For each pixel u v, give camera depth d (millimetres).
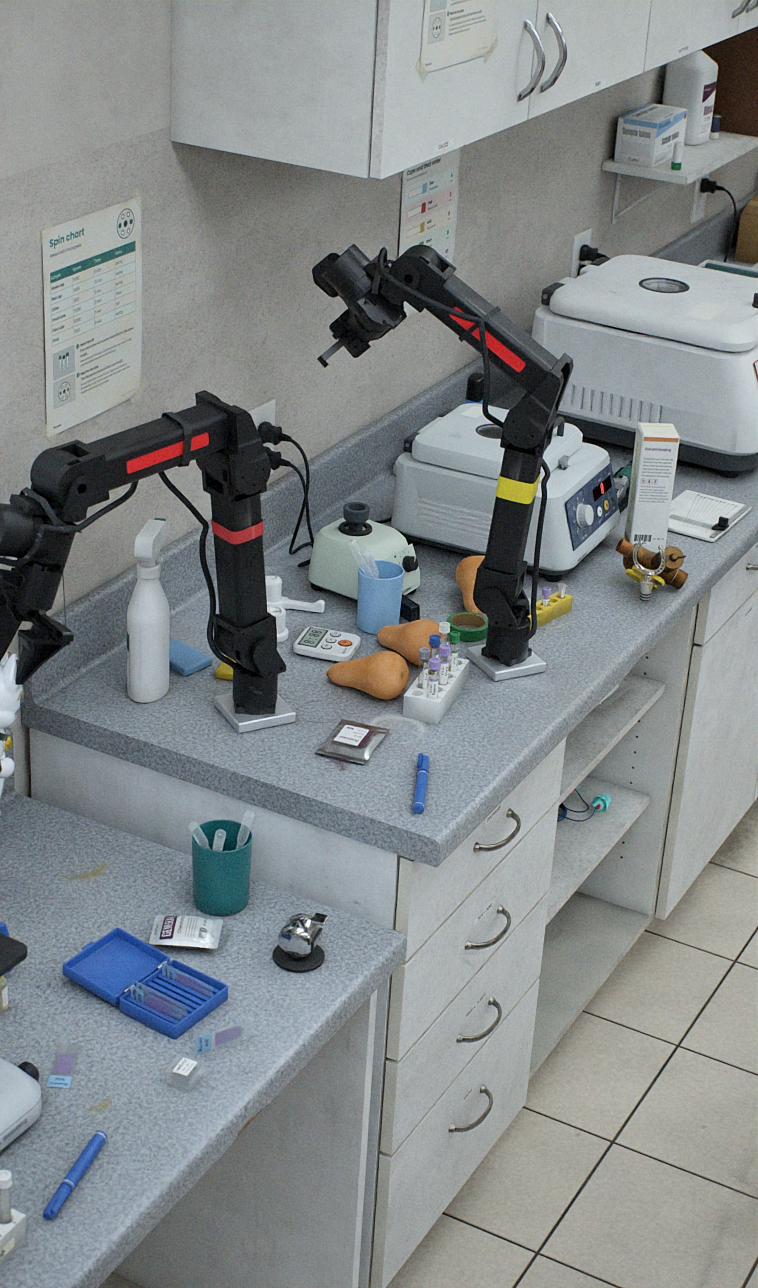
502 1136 3362
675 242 4620
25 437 2617
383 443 3515
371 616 2977
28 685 2746
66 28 2469
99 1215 2060
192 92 2685
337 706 2793
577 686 2883
